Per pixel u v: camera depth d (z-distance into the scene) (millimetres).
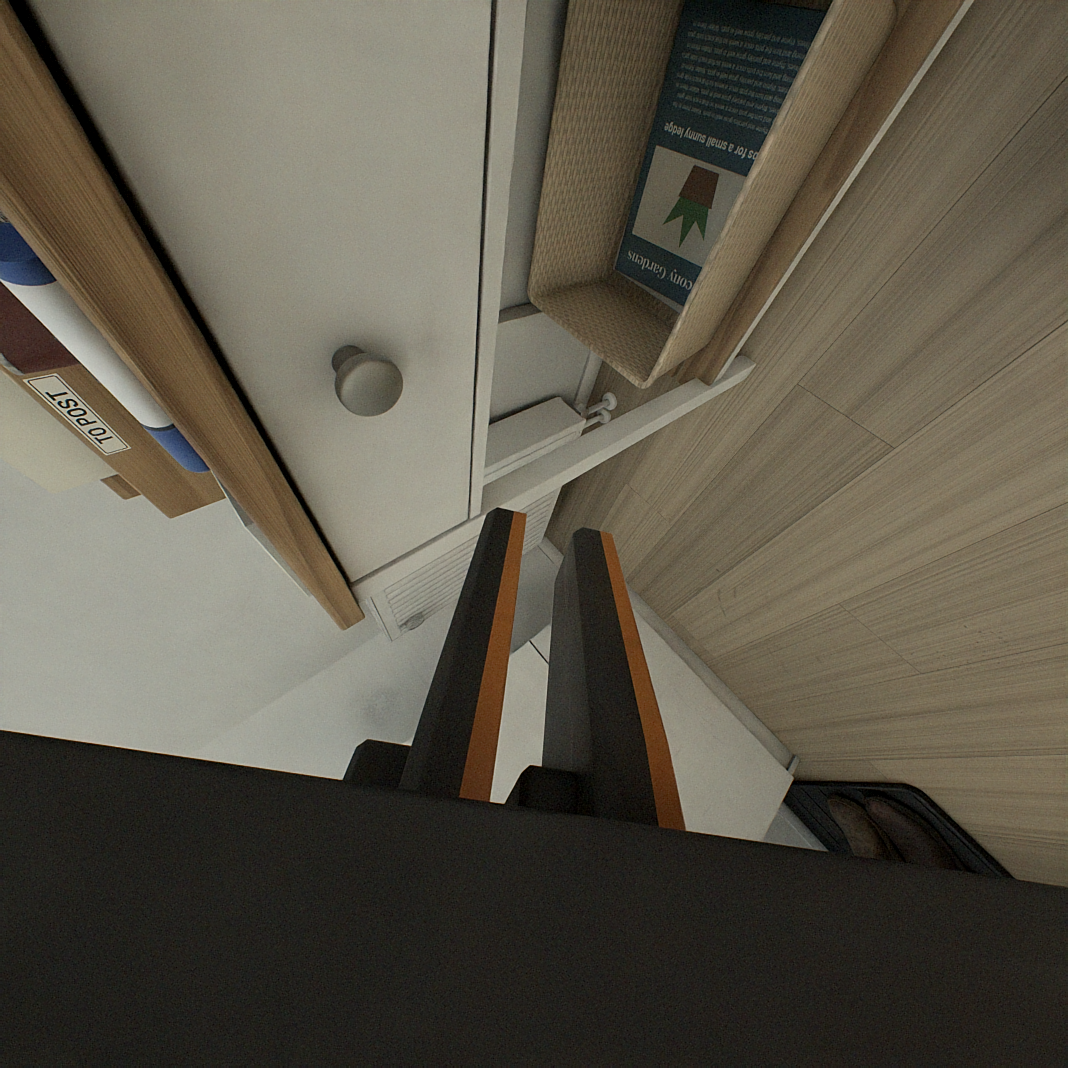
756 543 903
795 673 1001
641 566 1274
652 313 640
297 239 140
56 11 84
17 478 397
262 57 107
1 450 278
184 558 598
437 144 148
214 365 138
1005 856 812
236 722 1098
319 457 216
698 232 527
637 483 1103
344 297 165
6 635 503
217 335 145
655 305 635
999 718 697
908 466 623
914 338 548
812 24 371
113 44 91
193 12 95
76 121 88
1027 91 401
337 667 1245
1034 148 413
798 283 617
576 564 76
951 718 760
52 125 85
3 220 161
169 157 108
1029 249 445
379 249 161
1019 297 465
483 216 182
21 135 84
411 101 134
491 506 412
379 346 192
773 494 815
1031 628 604
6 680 547
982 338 502
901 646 766
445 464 300
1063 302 444
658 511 1094
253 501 189
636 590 1361
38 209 91
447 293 196
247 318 147
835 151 410
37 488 414
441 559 920
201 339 131
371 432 228
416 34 123
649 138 518
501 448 796
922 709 795
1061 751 651
